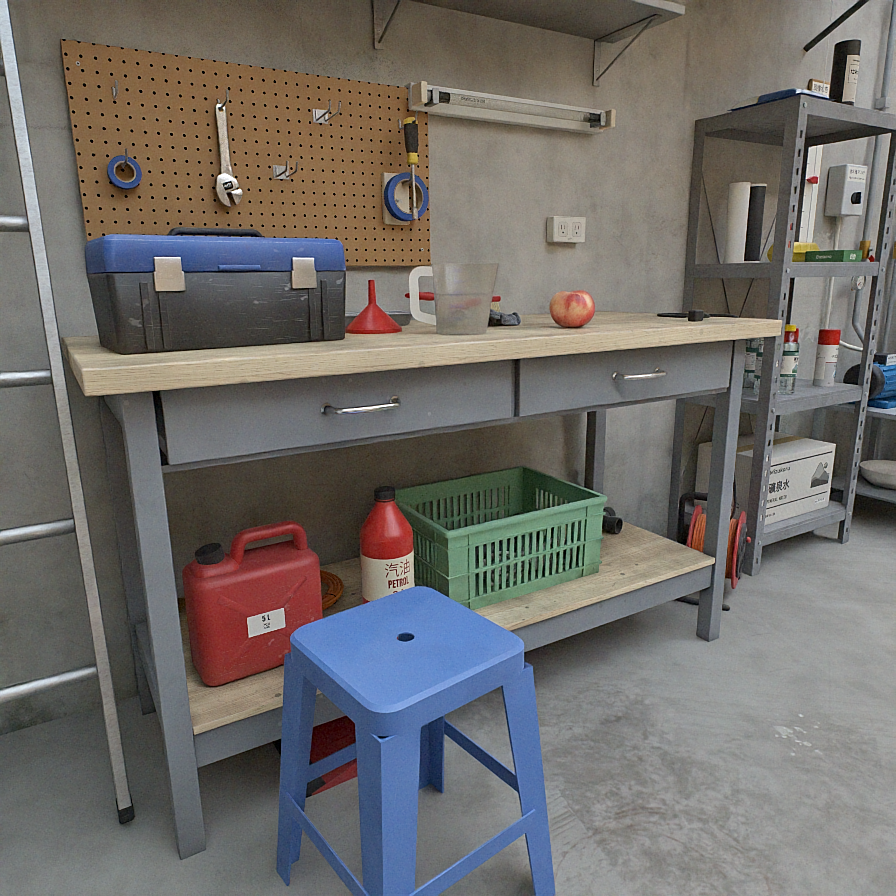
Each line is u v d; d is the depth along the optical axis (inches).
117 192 54.95
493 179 73.45
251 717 47.30
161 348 42.70
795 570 90.09
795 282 103.80
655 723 59.83
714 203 91.46
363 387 46.14
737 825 48.68
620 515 94.22
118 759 48.72
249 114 58.83
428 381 48.65
